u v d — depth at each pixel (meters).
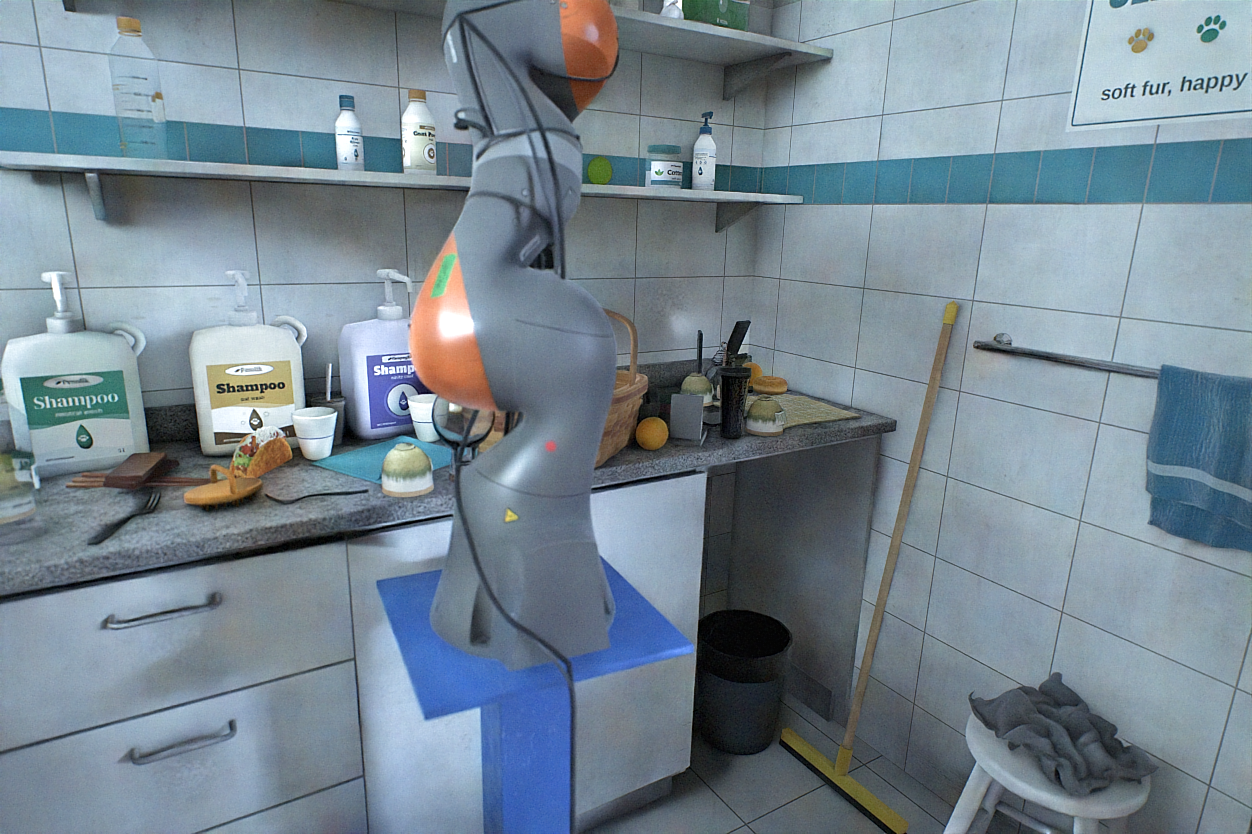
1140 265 1.353
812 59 1.876
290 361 1.429
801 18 1.947
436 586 1.067
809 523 2.106
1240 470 1.192
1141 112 1.323
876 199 1.816
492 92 0.905
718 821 1.770
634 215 1.954
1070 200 1.441
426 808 1.404
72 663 1.039
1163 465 1.274
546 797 1.042
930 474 1.778
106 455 1.316
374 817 1.350
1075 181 1.430
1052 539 1.548
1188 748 1.379
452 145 1.670
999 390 1.608
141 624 1.039
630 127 1.889
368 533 1.228
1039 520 1.567
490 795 1.068
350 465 1.372
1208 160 1.250
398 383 1.544
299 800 1.266
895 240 1.784
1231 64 1.209
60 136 1.315
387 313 1.530
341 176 1.383
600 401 0.890
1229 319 1.251
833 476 2.009
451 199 1.697
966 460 1.694
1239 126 1.210
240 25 1.414
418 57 1.590
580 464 0.903
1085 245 1.428
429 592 1.050
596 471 1.401
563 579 0.866
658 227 2.001
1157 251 1.328
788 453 2.144
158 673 1.101
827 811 1.810
